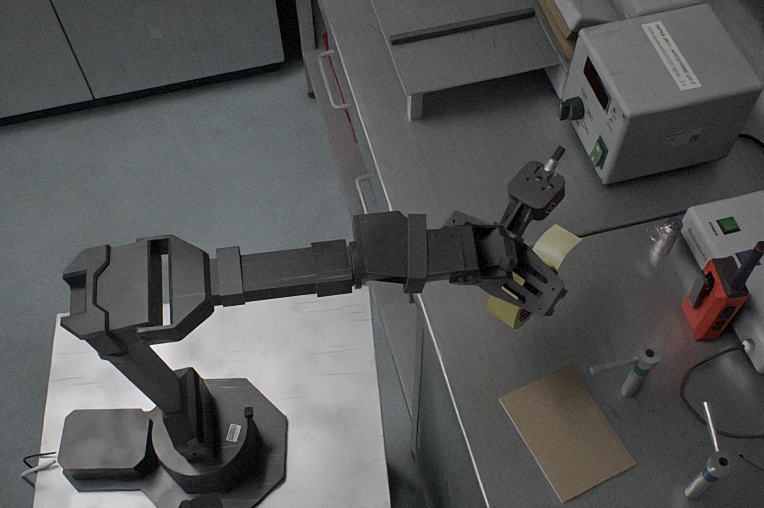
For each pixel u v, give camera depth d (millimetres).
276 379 1188
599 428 1027
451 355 1090
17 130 2534
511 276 822
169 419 961
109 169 2445
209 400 1069
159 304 765
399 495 1919
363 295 1256
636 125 1104
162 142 2493
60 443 1089
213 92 2594
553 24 1301
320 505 1092
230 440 1056
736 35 1382
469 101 1321
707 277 1015
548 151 1264
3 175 2444
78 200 2388
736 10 1388
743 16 1373
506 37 1289
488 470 1009
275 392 1177
